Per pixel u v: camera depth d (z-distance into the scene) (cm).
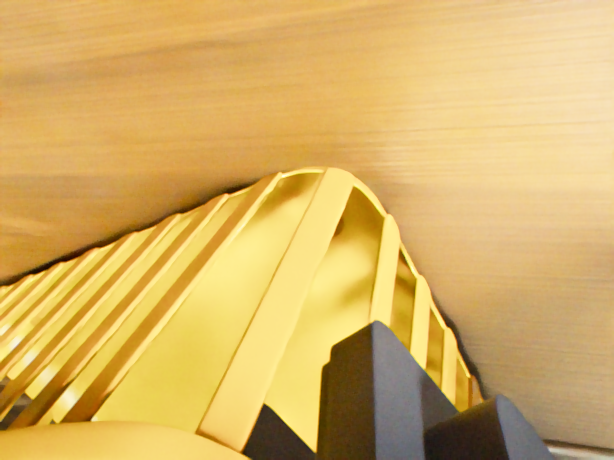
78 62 11.8
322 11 9.6
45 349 9.9
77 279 15.6
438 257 12.0
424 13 9.2
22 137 13.5
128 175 13.2
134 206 13.8
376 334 6.8
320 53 10.1
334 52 10.0
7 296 14.4
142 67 11.4
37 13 11.4
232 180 12.4
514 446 5.9
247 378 6.7
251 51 10.5
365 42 9.7
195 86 11.3
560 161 10.0
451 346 11.5
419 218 11.5
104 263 12.0
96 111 12.4
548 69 9.1
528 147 10.0
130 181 13.3
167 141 12.3
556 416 13.8
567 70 9.0
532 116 9.6
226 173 12.3
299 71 10.4
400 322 13.0
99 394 7.4
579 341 12.2
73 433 6.0
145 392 18.2
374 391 6.1
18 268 16.8
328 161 11.4
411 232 11.8
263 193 10.1
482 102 9.8
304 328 14.1
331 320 13.7
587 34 8.7
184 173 12.7
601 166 9.8
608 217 10.3
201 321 15.2
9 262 16.7
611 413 13.2
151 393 18.2
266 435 7.7
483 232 11.3
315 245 8.6
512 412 6.4
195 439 5.5
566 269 11.2
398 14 9.3
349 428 5.9
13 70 12.4
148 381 17.8
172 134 12.2
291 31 10.0
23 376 9.4
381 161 11.0
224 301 14.4
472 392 11.9
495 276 11.8
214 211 10.9
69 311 16.8
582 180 10.1
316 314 13.7
